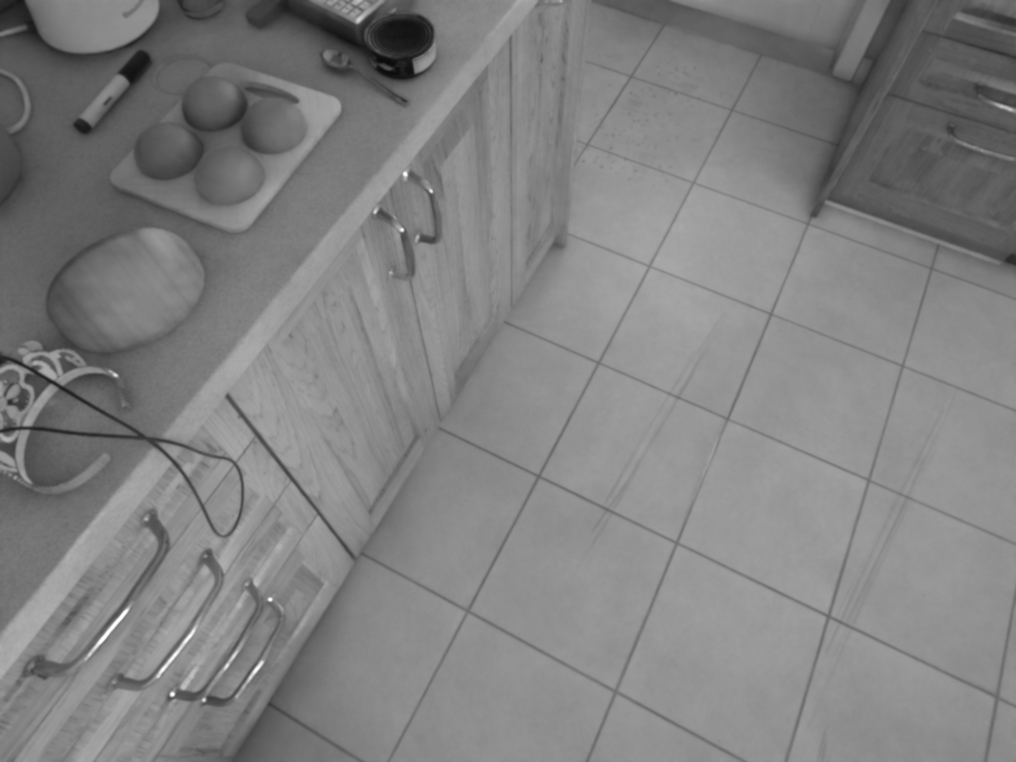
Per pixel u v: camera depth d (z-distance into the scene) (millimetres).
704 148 2070
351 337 983
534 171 1419
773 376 1711
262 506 948
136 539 736
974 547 1513
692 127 2111
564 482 1587
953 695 1377
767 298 1819
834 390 1692
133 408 659
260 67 882
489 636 1433
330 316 905
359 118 839
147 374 676
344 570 1359
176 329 700
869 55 2118
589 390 1696
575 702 1374
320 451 1041
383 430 1243
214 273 732
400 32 867
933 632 1432
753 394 1689
